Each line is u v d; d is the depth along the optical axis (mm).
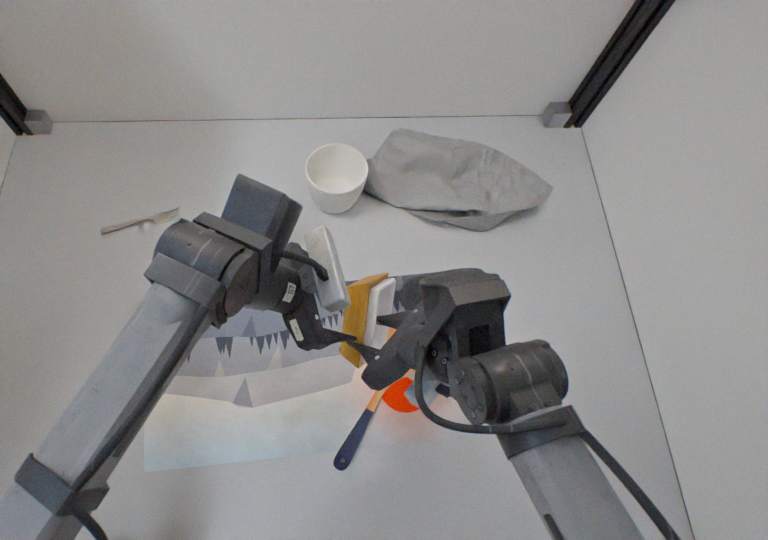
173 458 714
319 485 696
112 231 862
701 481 647
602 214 855
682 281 679
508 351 341
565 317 784
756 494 567
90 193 898
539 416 308
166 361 313
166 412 739
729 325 603
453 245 839
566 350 763
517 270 818
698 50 650
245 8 738
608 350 762
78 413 298
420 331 460
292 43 795
